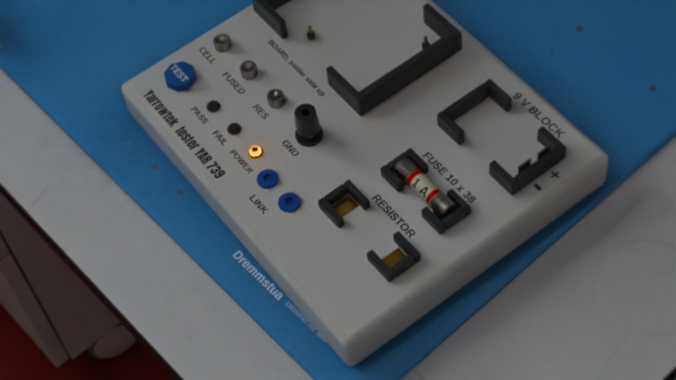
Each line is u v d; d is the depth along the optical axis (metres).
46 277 1.431
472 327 0.636
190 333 0.649
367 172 0.657
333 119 0.679
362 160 0.662
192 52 0.715
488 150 0.658
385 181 0.653
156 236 0.685
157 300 0.662
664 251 0.649
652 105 0.699
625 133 0.690
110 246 0.684
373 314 0.611
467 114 0.672
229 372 0.635
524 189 0.642
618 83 0.710
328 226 0.641
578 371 0.617
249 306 0.652
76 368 1.673
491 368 0.622
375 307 0.613
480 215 0.636
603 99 0.704
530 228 0.645
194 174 0.671
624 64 0.717
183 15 0.770
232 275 0.664
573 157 0.650
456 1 0.755
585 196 0.663
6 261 1.370
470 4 0.753
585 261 0.650
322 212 0.646
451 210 0.633
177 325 0.653
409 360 0.627
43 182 0.712
